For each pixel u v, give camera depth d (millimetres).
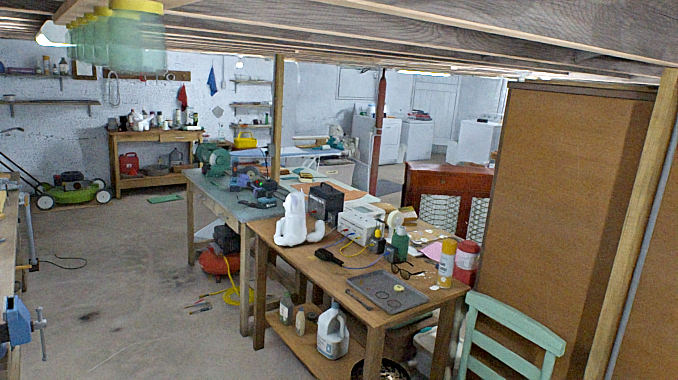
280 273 3307
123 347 2640
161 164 5835
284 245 2230
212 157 3293
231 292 3345
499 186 1819
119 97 5429
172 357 2587
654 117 1229
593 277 1534
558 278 1642
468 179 4035
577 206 1559
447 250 1861
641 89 1416
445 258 1873
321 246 2252
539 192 1675
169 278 3507
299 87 7980
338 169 6236
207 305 3165
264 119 6780
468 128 7952
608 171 1462
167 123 5544
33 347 2574
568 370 1639
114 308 3036
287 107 7441
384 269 2044
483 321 1949
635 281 1338
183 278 3525
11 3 918
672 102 1204
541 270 1696
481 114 8365
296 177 3814
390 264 2102
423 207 4123
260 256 2543
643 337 1417
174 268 3679
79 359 2506
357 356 2391
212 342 2755
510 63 1989
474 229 4173
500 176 1811
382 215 2917
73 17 733
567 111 1558
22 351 2532
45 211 4708
